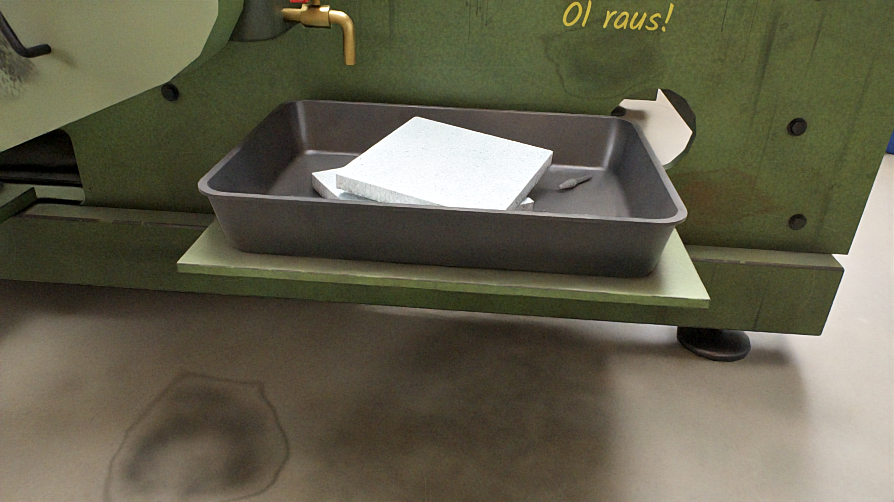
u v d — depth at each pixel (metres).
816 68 0.905
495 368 1.053
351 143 0.966
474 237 0.671
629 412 0.975
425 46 0.929
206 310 1.167
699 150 0.970
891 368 1.088
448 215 0.657
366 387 1.003
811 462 0.901
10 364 1.021
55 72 0.678
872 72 0.902
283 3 0.775
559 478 0.861
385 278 0.679
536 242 0.669
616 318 1.063
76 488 0.821
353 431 0.922
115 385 0.988
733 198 1.001
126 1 0.641
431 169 0.797
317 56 0.947
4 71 0.683
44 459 0.859
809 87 0.917
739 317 1.046
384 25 0.920
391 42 0.930
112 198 1.080
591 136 0.939
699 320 1.054
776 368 1.078
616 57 0.917
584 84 0.938
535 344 1.112
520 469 0.872
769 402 1.005
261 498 0.817
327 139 0.966
